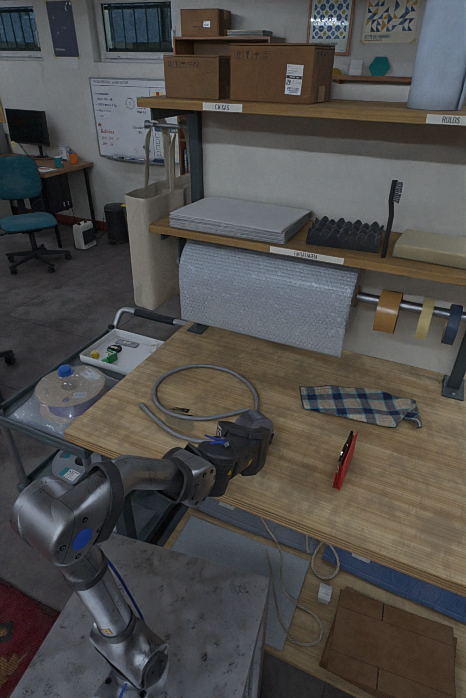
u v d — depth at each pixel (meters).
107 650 0.657
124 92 4.174
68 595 1.641
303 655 1.287
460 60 0.772
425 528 0.863
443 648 1.260
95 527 0.459
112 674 0.721
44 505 0.444
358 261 0.952
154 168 4.453
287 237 1.033
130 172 4.591
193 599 0.846
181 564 0.904
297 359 1.347
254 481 0.954
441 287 1.132
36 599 1.620
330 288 1.046
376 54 3.243
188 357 1.348
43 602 1.611
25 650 1.482
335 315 1.061
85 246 4.568
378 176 1.067
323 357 1.357
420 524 0.870
